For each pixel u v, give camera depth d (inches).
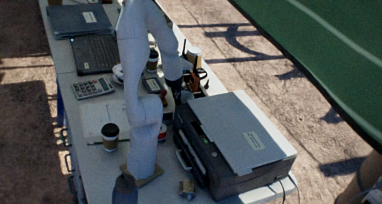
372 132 42.60
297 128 106.65
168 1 165.77
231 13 165.14
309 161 96.42
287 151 48.30
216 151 47.09
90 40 72.95
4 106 96.59
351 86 44.14
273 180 50.45
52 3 80.94
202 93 62.10
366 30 40.40
